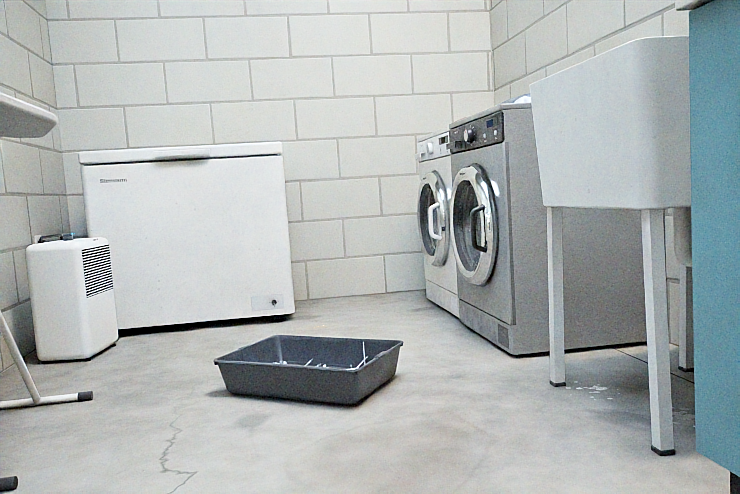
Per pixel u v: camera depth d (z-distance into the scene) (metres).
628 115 1.333
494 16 3.614
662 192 1.315
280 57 3.520
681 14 2.049
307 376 1.813
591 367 2.021
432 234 2.841
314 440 1.567
